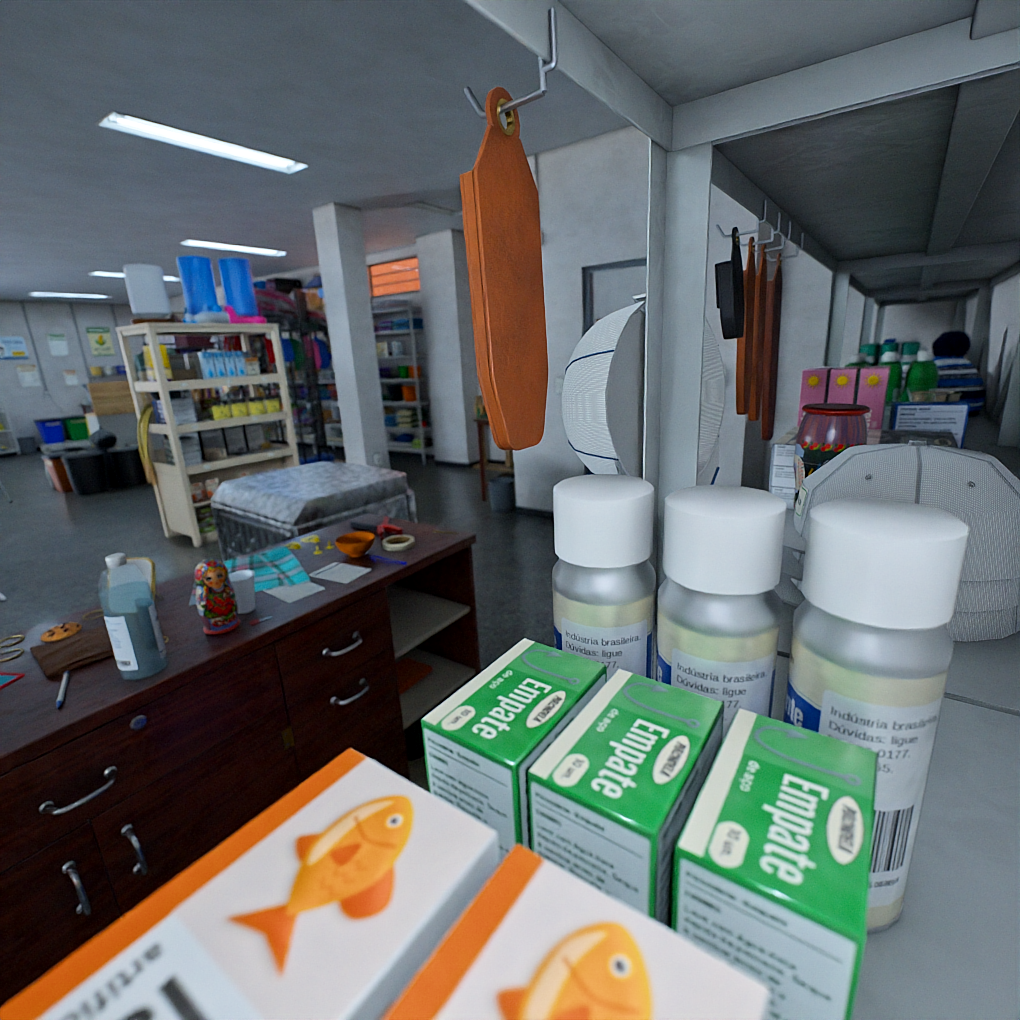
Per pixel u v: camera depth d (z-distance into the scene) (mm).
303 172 4297
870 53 331
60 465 6985
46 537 5191
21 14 2247
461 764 223
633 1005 119
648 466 459
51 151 3640
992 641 463
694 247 419
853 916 145
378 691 1550
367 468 2699
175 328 4345
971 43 306
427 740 233
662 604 263
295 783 1354
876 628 207
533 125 3627
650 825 175
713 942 168
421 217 5889
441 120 3475
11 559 4617
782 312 4170
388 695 1585
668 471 477
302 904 145
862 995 221
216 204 5026
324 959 132
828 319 1327
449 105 3271
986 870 269
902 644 206
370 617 1492
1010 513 442
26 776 908
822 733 227
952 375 1614
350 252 5373
